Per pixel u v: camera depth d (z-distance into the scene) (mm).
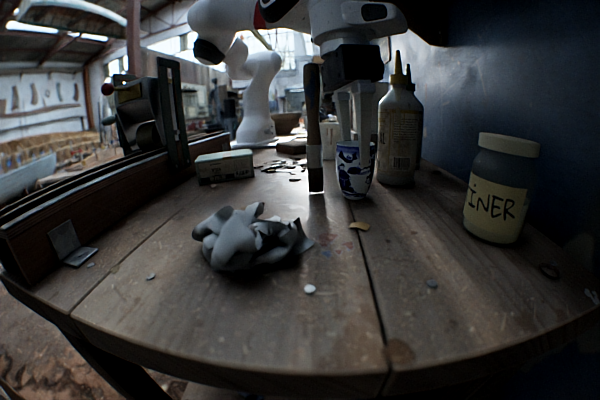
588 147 144
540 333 96
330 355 119
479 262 180
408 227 254
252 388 125
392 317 141
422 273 179
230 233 172
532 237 200
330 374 109
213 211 325
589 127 137
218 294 171
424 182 405
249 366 114
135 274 189
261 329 140
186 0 7166
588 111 134
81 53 6901
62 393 510
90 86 8558
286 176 475
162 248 234
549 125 206
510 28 227
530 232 210
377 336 128
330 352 121
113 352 138
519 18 198
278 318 148
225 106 3270
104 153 1621
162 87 389
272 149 822
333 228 264
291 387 119
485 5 262
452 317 131
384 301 156
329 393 120
